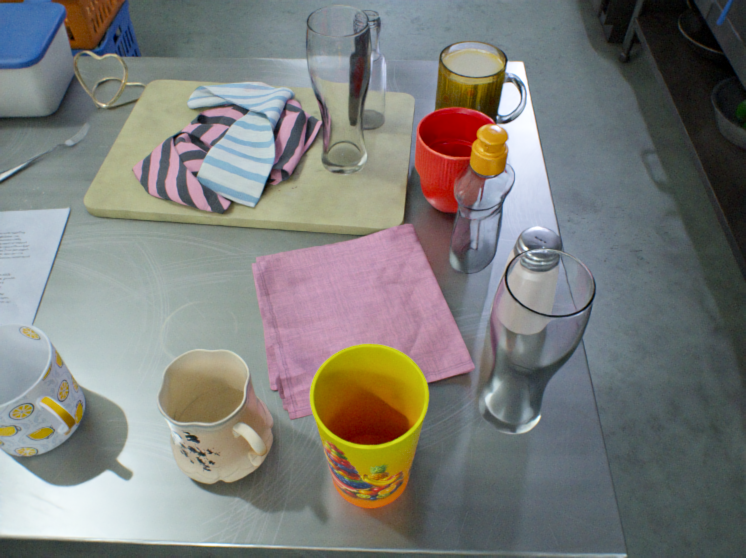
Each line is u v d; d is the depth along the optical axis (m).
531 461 0.541
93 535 0.504
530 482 0.529
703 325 1.741
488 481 0.530
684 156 2.187
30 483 0.531
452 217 0.725
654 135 2.260
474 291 0.657
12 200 0.746
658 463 1.493
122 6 2.273
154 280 0.668
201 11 2.823
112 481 0.531
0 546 0.517
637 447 1.519
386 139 0.791
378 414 0.530
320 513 0.514
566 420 0.565
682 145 2.225
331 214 0.709
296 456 0.545
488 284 0.663
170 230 0.714
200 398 0.554
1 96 0.814
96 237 0.708
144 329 0.629
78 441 0.554
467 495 0.523
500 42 2.650
